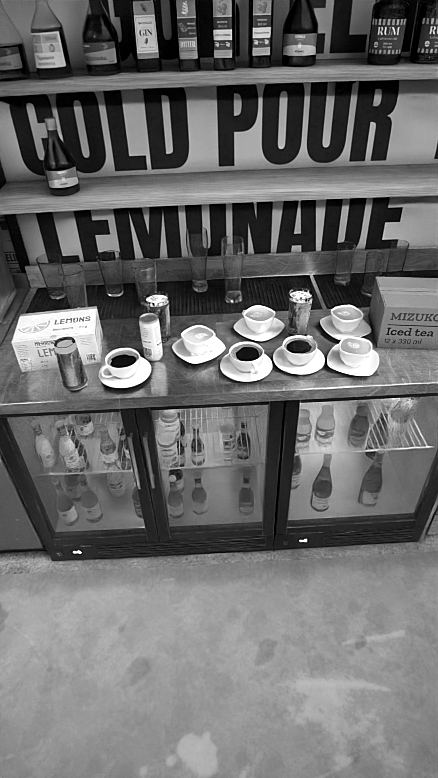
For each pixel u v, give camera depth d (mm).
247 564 1960
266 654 1694
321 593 1858
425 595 1836
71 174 1499
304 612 1804
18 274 1872
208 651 1708
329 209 1777
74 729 1533
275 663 1671
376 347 1541
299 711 1556
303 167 1679
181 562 1979
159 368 1492
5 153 1609
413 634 1728
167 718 1552
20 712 1573
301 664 1665
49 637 1758
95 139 1595
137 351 1563
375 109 1571
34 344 1443
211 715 1555
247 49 1453
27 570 1968
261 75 1293
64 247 1827
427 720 1521
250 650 1706
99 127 1573
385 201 1766
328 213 1786
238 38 1434
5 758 1475
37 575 1947
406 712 1541
